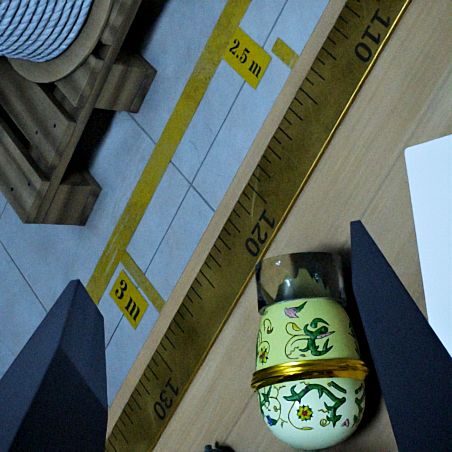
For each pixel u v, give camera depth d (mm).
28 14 1755
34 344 158
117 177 1995
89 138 2063
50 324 161
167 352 518
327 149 451
